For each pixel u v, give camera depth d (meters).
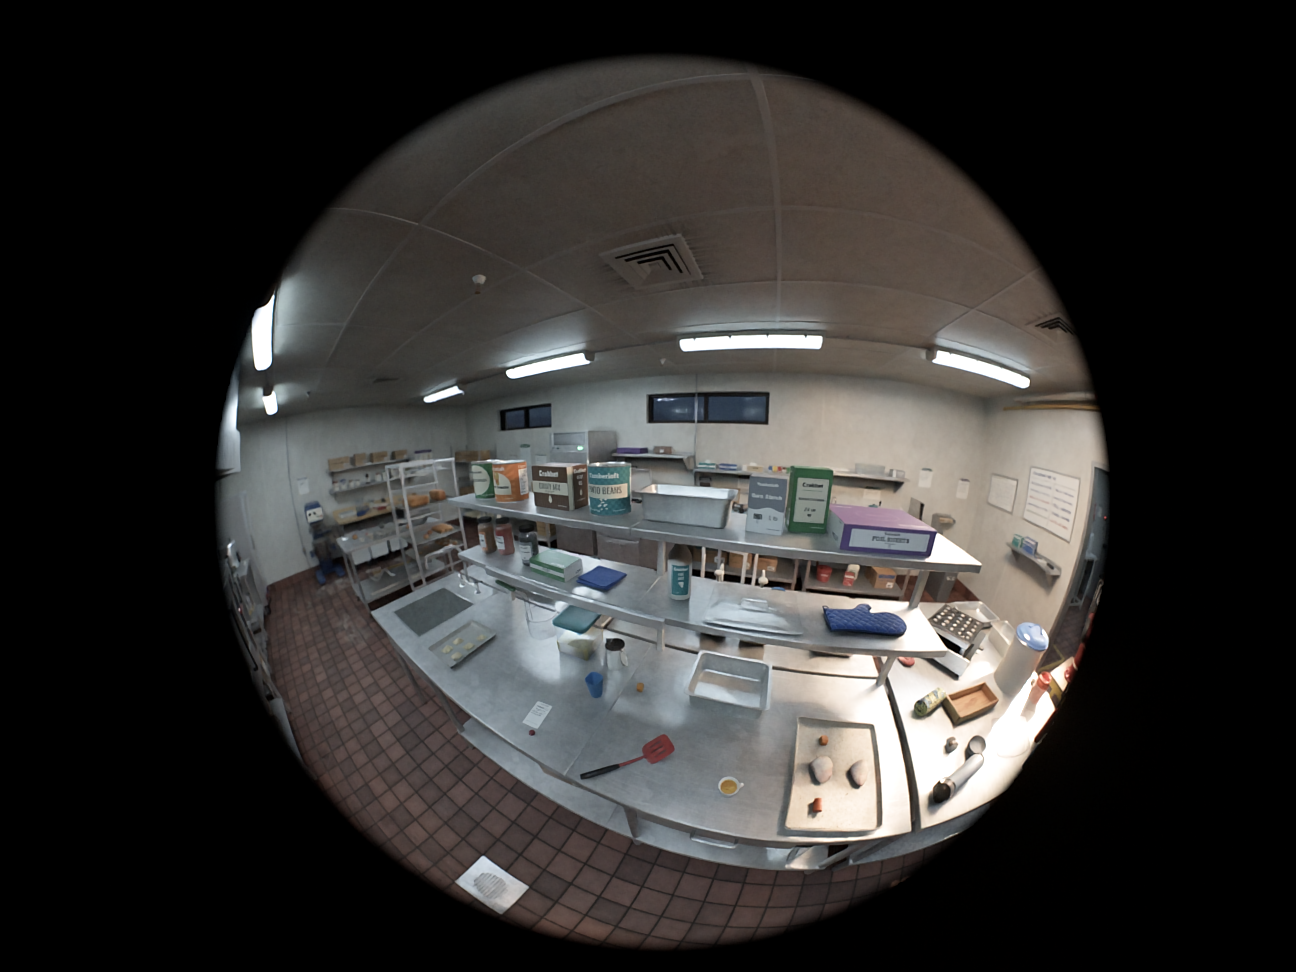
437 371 2.618
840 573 3.387
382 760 0.858
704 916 0.378
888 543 0.629
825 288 1.205
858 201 0.516
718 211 0.747
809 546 0.709
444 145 0.224
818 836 0.396
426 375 2.678
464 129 0.198
